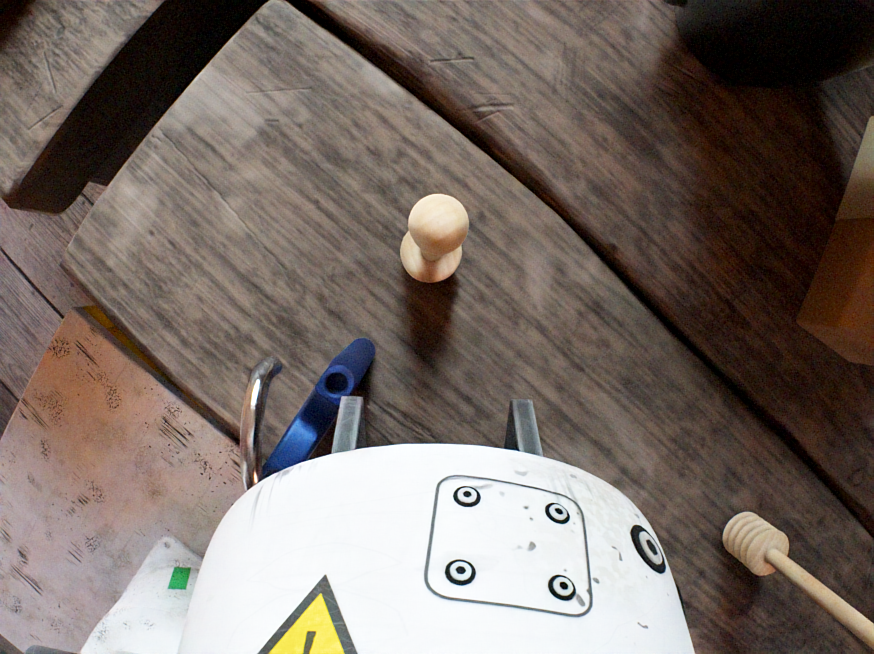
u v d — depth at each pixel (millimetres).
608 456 235
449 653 57
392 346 229
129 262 223
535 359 231
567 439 234
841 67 163
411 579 65
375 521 72
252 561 72
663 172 229
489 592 64
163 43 244
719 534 239
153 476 422
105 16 216
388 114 224
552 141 227
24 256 1050
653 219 230
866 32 136
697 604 241
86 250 222
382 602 62
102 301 224
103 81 226
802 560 243
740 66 198
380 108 223
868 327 207
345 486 78
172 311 225
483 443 233
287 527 75
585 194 228
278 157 223
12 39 214
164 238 223
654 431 235
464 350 230
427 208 118
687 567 240
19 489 419
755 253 233
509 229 228
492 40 223
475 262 228
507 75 224
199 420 421
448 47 223
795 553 242
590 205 229
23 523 420
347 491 77
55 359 414
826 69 168
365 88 223
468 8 222
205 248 224
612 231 230
